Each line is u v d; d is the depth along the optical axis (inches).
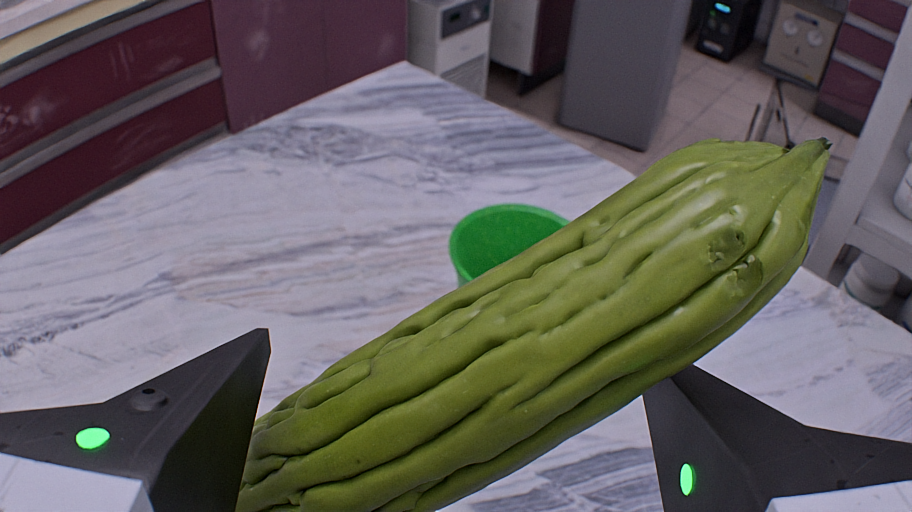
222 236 21.06
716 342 4.05
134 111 47.38
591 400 4.23
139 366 16.83
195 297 18.94
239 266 20.05
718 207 3.78
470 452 4.28
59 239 20.50
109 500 2.63
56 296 18.50
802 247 3.94
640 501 14.72
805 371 17.84
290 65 58.64
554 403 4.06
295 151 24.95
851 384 17.46
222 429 4.00
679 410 4.25
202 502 3.57
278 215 22.00
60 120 42.34
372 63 67.39
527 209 16.30
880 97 21.07
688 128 95.94
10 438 2.99
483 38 79.24
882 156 22.11
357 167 24.31
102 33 41.73
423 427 4.28
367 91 28.76
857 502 2.77
